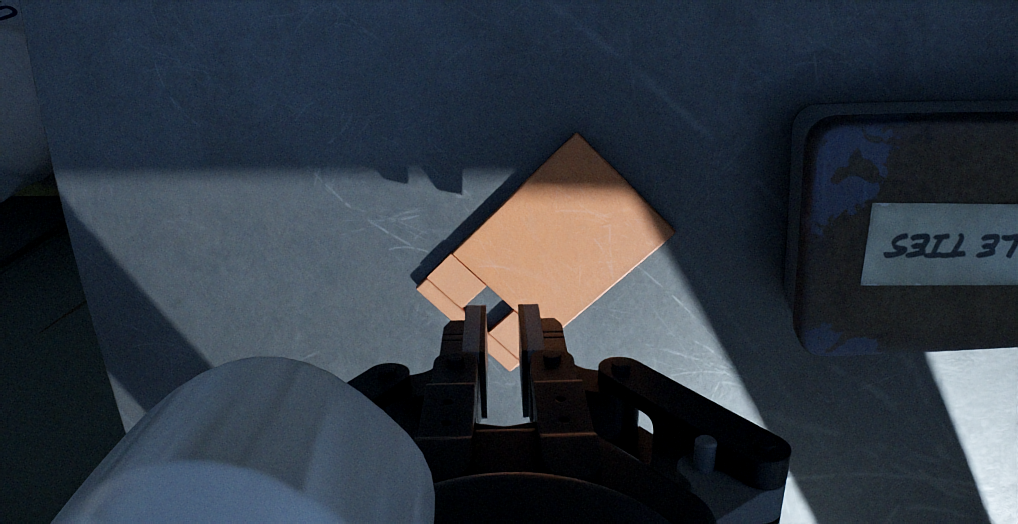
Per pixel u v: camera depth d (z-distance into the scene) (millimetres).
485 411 214
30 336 793
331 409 54
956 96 223
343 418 54
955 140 195
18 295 893
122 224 285
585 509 105
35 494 551
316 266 281
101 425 639
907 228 207
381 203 266
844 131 200
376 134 256
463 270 270
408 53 243
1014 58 215
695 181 248
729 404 281
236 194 273
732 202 249
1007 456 275
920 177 201
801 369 271
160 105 262
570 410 166
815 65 226
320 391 55
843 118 204
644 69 235
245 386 53
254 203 273
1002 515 287
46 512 532
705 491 155
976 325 217
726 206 250
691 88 235
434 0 235
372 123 255
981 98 222
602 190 250
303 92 253
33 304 868
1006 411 266
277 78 252
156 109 263
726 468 160
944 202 203
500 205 258
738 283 260
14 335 795
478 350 209
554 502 105
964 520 290
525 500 105
